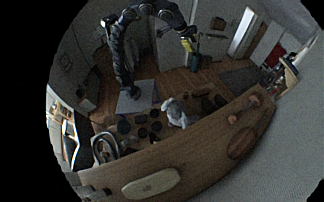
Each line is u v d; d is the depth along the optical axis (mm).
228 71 2229
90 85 890
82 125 430
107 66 1333
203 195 116
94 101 1002
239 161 179
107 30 181
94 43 709
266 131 220
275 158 91
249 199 50
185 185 136
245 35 1805
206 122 221
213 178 152
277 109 282
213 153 185
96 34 569
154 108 599
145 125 541
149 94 723
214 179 151
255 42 2253
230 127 225
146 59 1975
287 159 62
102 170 89
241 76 2261
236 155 175
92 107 956
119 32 137
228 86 1917
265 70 2911
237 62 2688
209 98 741
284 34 1169
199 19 970
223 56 2249
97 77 1199
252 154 172
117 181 94
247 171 123
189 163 166
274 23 1158
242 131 206
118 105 609
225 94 1782
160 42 1164
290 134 101
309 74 117
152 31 1248
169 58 1586
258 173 93
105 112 1107
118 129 442
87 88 780
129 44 1016
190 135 199
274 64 2269
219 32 1388
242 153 175
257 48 2574
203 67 1999
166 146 176
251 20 1279
